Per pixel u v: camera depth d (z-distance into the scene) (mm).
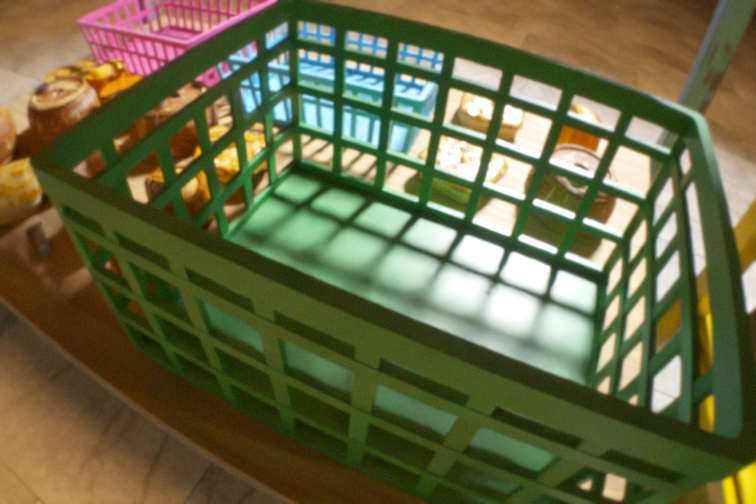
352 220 524
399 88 738
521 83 1217
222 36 356
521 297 464
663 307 290
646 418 155
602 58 1424
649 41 1639
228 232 485
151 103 313
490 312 449
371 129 595
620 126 367
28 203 489
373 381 223
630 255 421
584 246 525
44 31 1415
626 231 433
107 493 477
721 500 378
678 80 1396
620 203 585
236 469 340
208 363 324
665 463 161
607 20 1743
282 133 518
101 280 314
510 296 464
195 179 491
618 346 351
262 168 538
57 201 260
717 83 529
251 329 422
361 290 459
